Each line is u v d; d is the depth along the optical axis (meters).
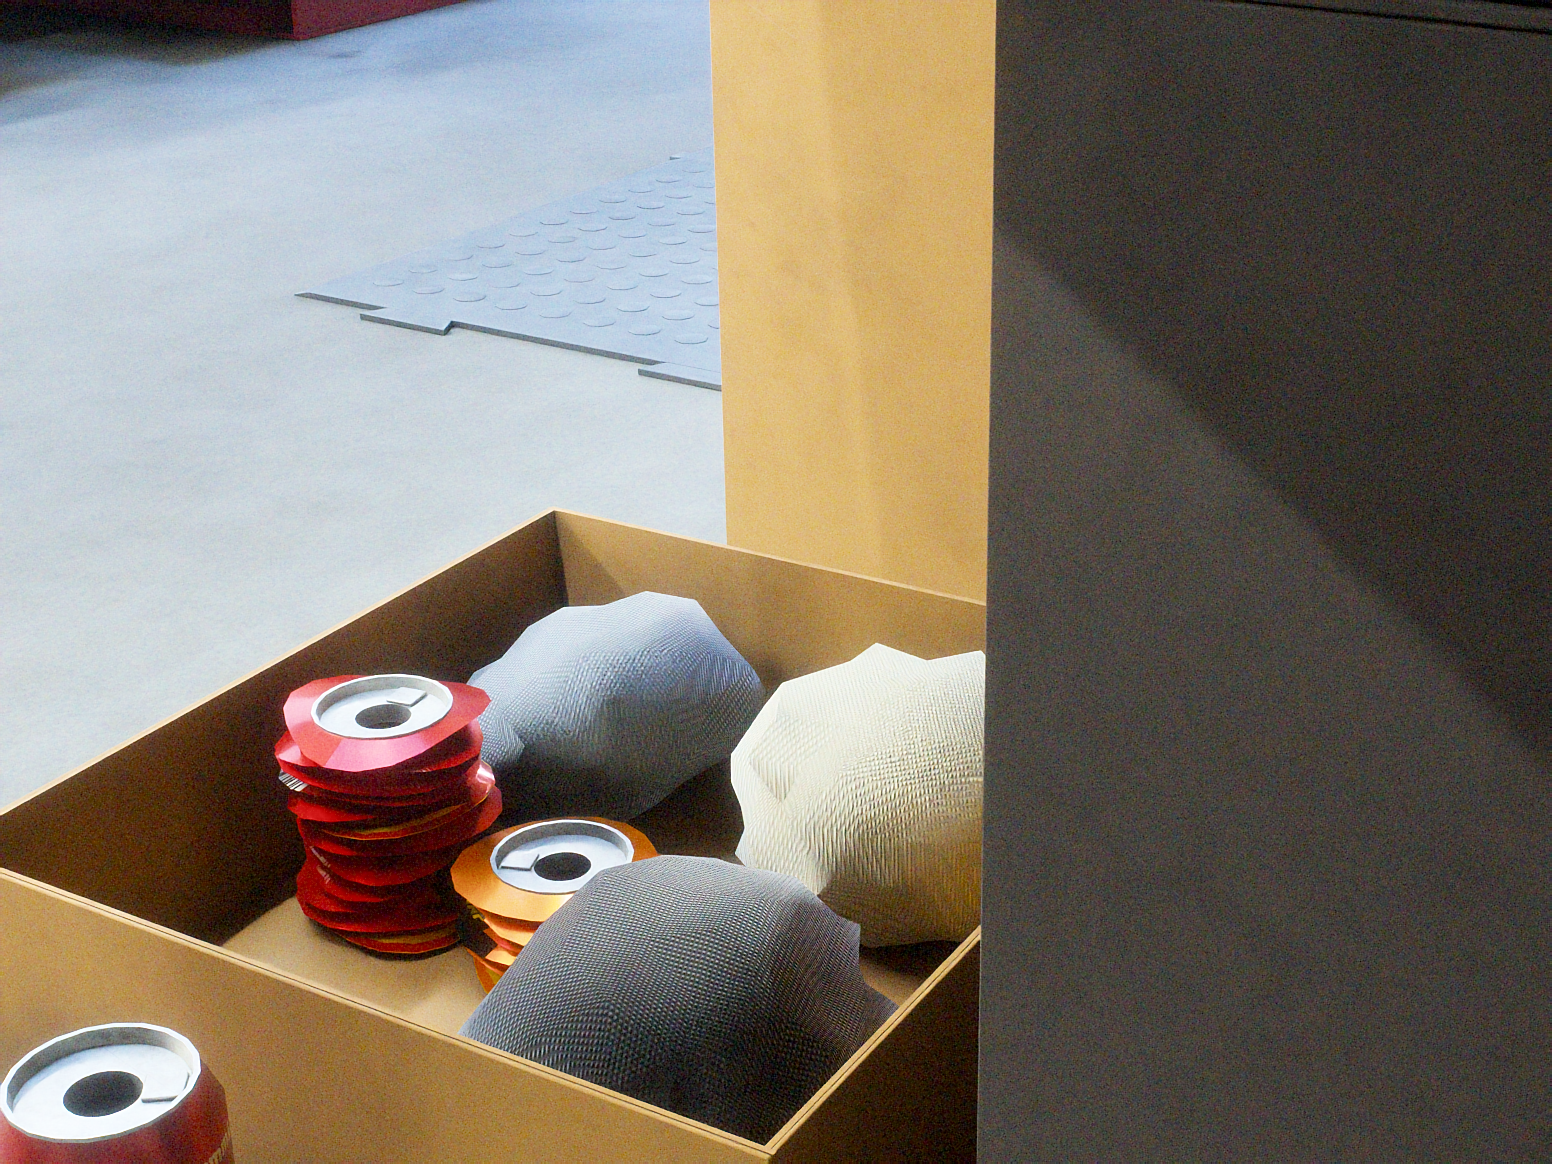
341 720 0.907
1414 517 0.468
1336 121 0.450
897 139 1.036
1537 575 0.455
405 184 2.059
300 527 1.331
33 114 2.353
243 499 1.372
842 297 1.087
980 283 1.030
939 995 0.719
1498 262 0.439
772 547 1.172
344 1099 0.731
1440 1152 0.515
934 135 1.021
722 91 1.097
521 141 2.202
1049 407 0.515
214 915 0.932
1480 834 0.482
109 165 2.146
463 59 2.570
